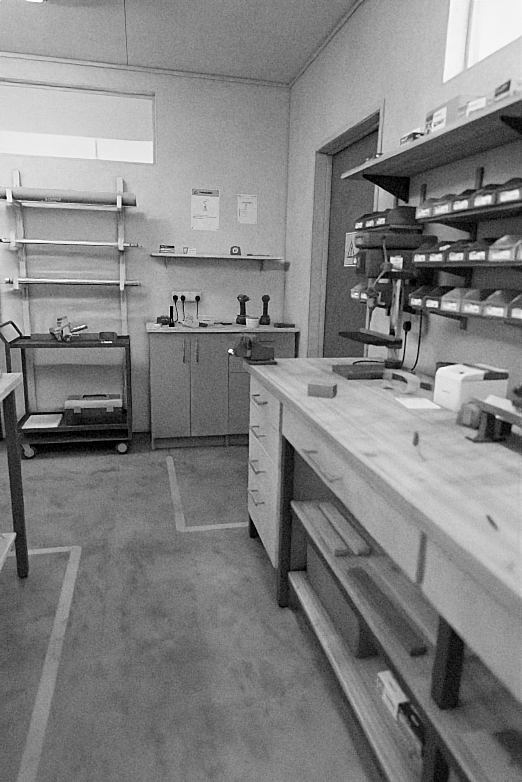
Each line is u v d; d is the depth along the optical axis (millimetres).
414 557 995
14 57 3537
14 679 1688
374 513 1163
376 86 2584
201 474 3430
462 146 1734
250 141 4007
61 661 1770
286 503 1981
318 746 1476
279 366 2285
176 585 2214
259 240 4184
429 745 1081
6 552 2027
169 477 3365
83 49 3448
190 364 3768
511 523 872
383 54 2504
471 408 1399
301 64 3605
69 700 1611
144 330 4133
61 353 4029
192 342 3737
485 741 967
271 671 1749
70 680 1689
